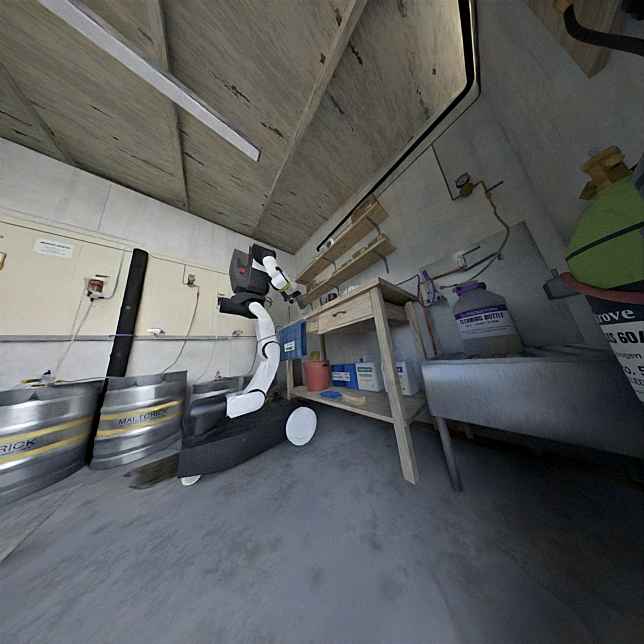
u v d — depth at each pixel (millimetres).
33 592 373
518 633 255
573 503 435
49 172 1191
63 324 1065
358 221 1258
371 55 840
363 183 1532
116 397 927
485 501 466
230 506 543
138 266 1315
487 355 535
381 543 393
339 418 1177
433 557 357
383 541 397
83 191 1281
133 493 653
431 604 293
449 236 935
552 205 618
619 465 518
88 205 1281
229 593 336
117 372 1116
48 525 548
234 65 862
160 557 416
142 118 1059
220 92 955
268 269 957
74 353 1077
